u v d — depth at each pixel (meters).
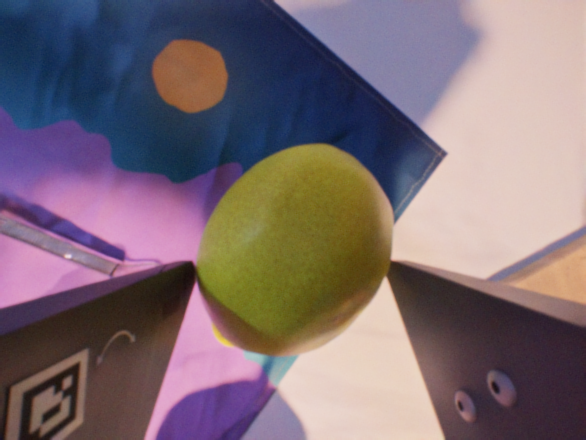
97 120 0.134
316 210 0.076
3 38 0.128
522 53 0.164
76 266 0.132
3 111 0.128
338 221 0.076
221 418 0.141
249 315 0.078
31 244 0.118
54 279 0.131
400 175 0.153
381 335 0.153
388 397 0.153
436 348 0.071
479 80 0.161
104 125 0.134
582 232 0.169
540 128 0.166
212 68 0.141
